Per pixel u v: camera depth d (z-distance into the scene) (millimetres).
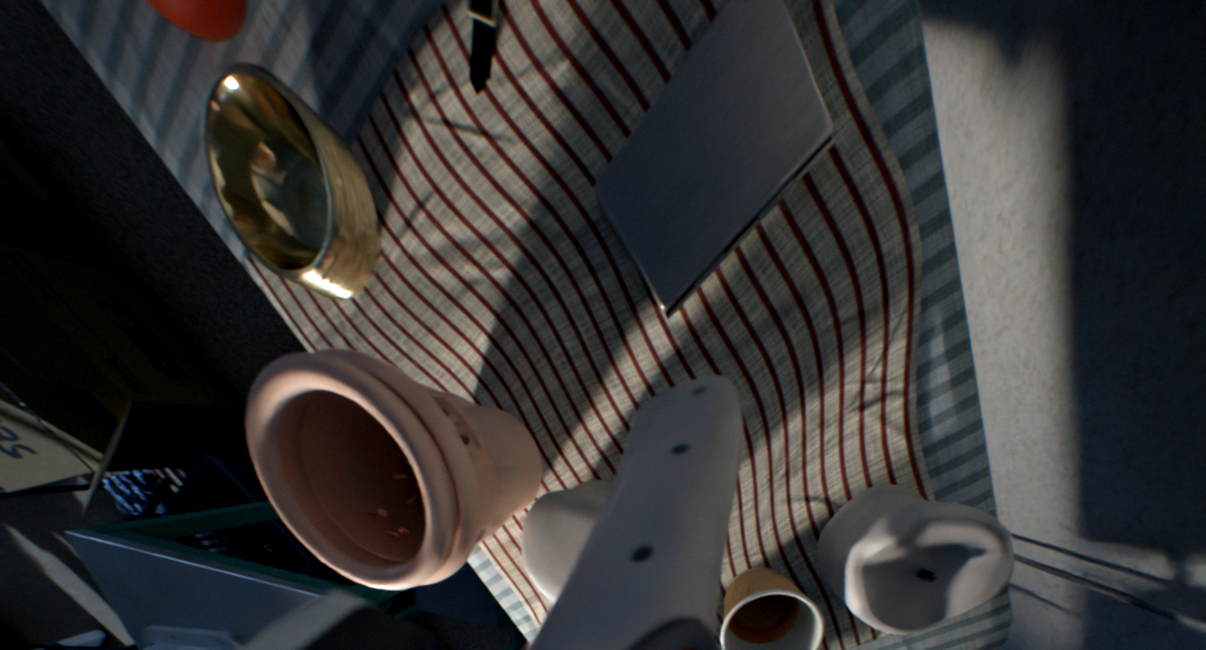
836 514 238
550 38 168
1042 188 275
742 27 151
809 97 157
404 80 182
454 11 169
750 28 151
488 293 218
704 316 207
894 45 155
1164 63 198
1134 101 214
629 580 67
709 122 165
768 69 155
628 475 95
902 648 285
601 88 173
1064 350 308
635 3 160
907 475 227
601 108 176
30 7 799
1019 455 398
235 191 183
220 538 1275
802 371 212
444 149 192
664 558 69
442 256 214
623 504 86
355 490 191
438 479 144
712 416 100
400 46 178
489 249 209
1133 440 287
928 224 178
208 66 193
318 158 183
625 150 172
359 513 191
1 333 759
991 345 374
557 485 267
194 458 1224
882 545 185
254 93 165
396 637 52
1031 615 489
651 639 55
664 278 192
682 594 65
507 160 190
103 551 449
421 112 187
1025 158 277
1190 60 190
